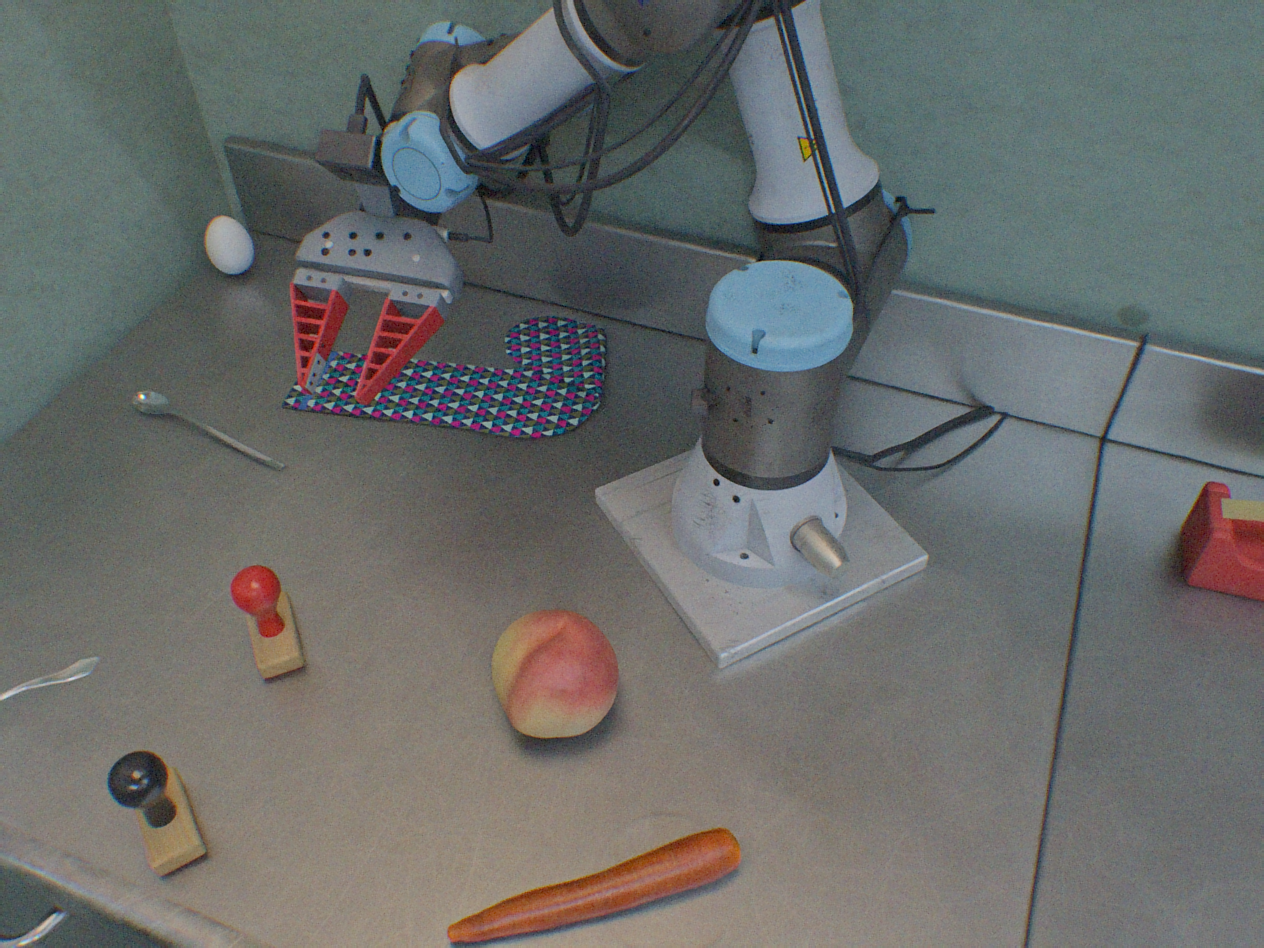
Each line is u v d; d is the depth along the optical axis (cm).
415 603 78.3
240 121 106.1
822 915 62.3
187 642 76.2
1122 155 75.9
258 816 67.0
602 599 78.3
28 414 97.5
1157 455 87.8
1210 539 74.9
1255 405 81.8
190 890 63.8
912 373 92.0
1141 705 71.6
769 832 65.8
